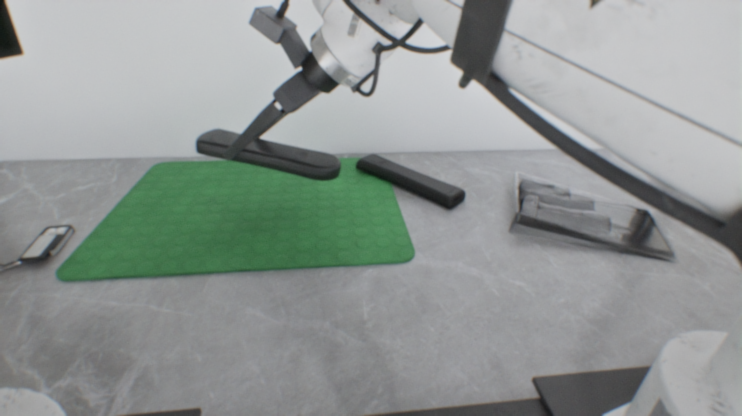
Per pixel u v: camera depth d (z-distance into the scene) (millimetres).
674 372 235
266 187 681
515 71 155
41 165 745
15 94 706
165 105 746
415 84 784
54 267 485
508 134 863
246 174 725
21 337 389
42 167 738
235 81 740
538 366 376
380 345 393
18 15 648
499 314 435
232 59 720
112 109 738
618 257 535
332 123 803
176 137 778
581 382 310
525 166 804
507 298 458
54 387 343
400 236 558
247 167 753
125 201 625
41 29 662
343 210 619
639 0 110
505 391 351
